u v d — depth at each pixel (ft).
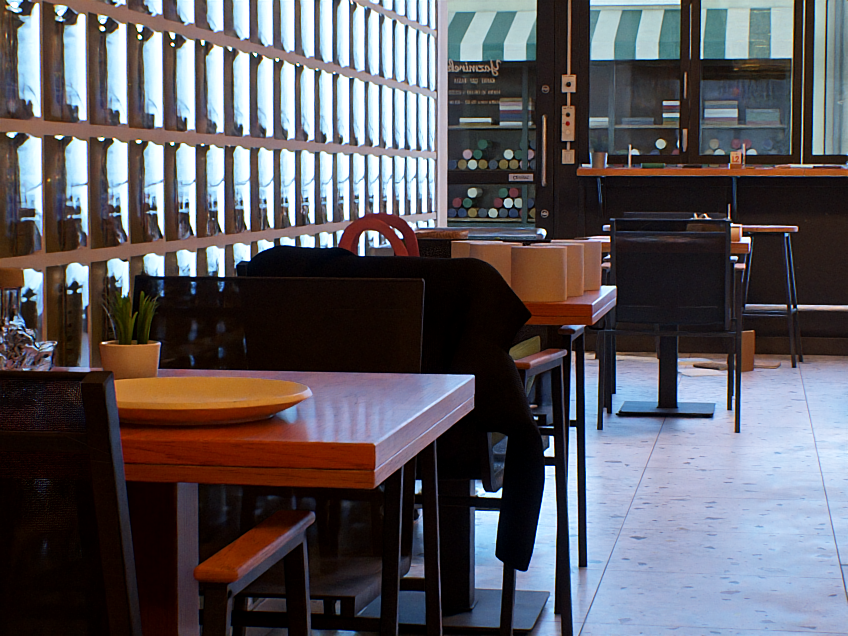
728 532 18.076
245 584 5.964
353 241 13.162
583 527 16.364
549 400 16.206
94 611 5.456
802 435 24.913
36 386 5.237
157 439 6.360
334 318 10.079
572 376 32.283
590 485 20.829
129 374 7.388
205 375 8.375
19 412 5.272
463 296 11.511
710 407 27.388
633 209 36.677
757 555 16.975
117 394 7.164
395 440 6.587
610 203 36.744
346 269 11.762
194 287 10.220
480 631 14.112
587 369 33.470
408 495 9.814
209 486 10.006
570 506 19.494
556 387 13.173
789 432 25.206
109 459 5.183
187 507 7.521
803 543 17.537
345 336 10.052
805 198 36.110
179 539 7.423
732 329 27.723
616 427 25.682
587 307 13.200
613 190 36.716
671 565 16.530
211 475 6.338
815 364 34.439
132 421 6.694
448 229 18.794
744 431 25.298
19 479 5.339
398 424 6.721
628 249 25.194
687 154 36.374
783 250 33.941
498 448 13.179
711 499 19.933
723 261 25.053
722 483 20.980
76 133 10.005
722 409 27.704
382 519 9.815
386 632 8.426
